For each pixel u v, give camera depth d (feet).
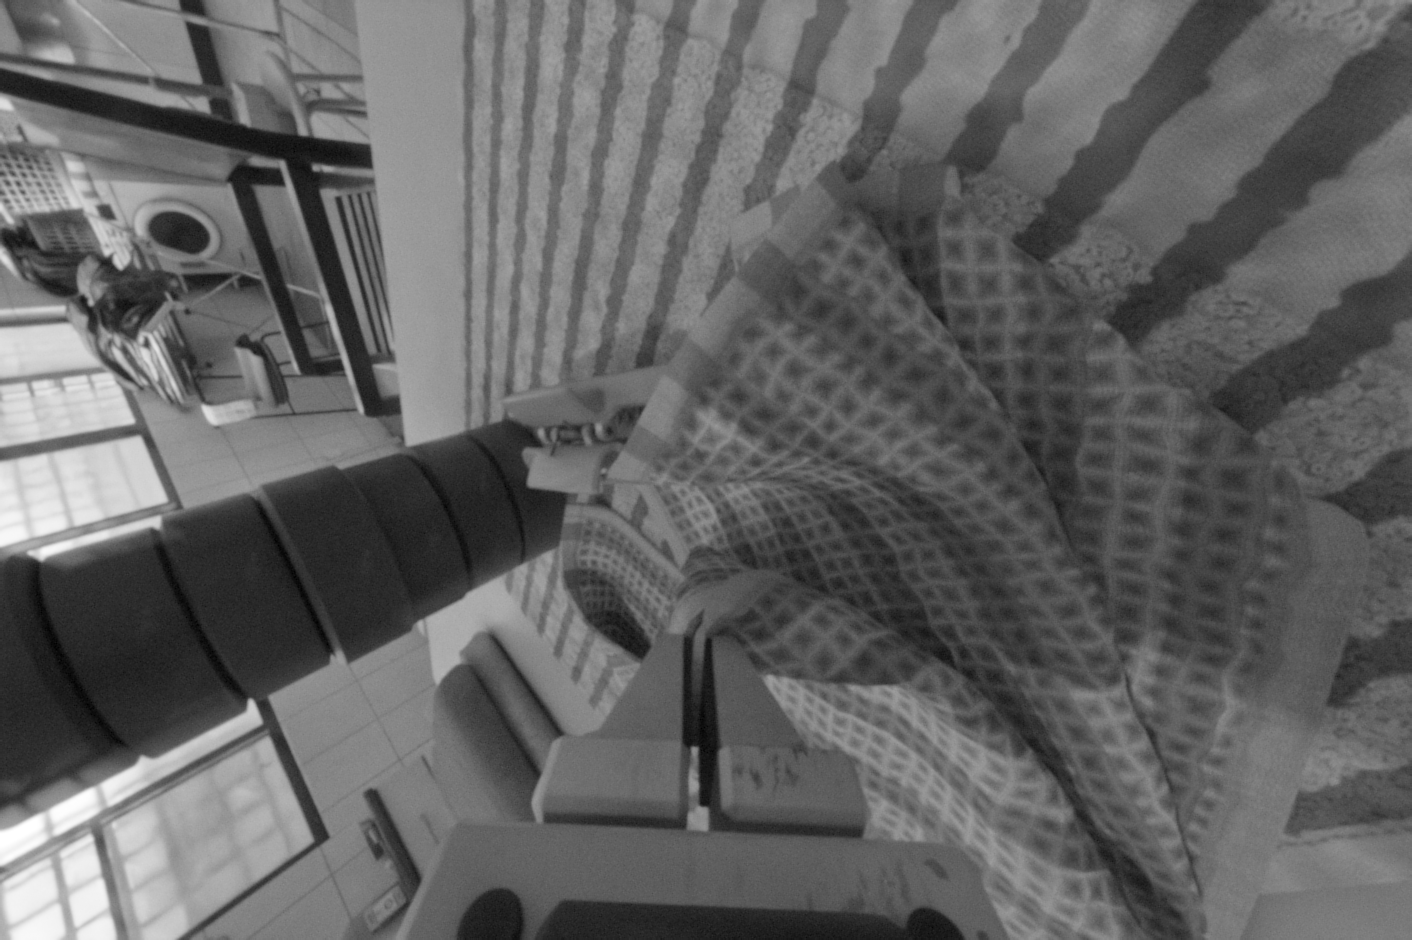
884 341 0.324
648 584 0.786
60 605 0.499
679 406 0.383
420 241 0.976
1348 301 0.250
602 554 0.830
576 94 0.555
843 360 0.329
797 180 0.420
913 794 0.477
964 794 0.416
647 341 0.611
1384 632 0.280
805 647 0.371
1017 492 0.328
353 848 5.559
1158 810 0.360
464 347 0.970
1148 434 0.292
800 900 0.168
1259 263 0.265
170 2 8.797
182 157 2.940
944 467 0.337
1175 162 0.273
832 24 0.364
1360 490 0.269
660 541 0.737
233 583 0.569
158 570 0.550
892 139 0.361
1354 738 0.303
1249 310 0.273
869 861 0.181
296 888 5.208
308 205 2.539
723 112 0.444
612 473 0.457
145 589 0.535
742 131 0.438
